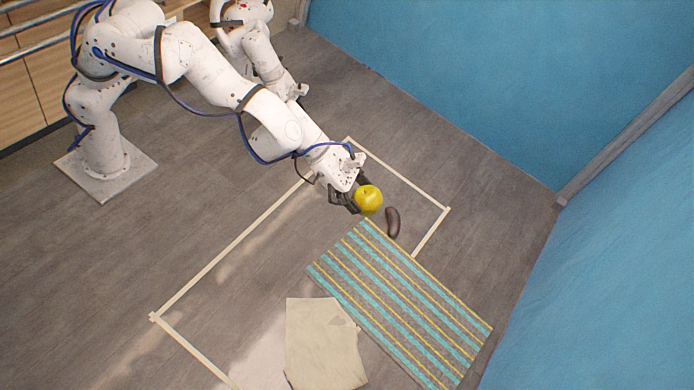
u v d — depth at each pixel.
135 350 1.099
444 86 1.784
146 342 1.115
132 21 0.903
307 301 1.274
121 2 0.952
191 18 3.054
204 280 1.239
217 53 0.929
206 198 1.387
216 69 0.918
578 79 1.486
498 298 1.433
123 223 1.277
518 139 1.731
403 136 1.750
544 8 1.422
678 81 1.294
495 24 1.540
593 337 0.856
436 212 1.573
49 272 1.155
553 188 1.768
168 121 1.520
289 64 1.831
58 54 2.118
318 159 1.069
